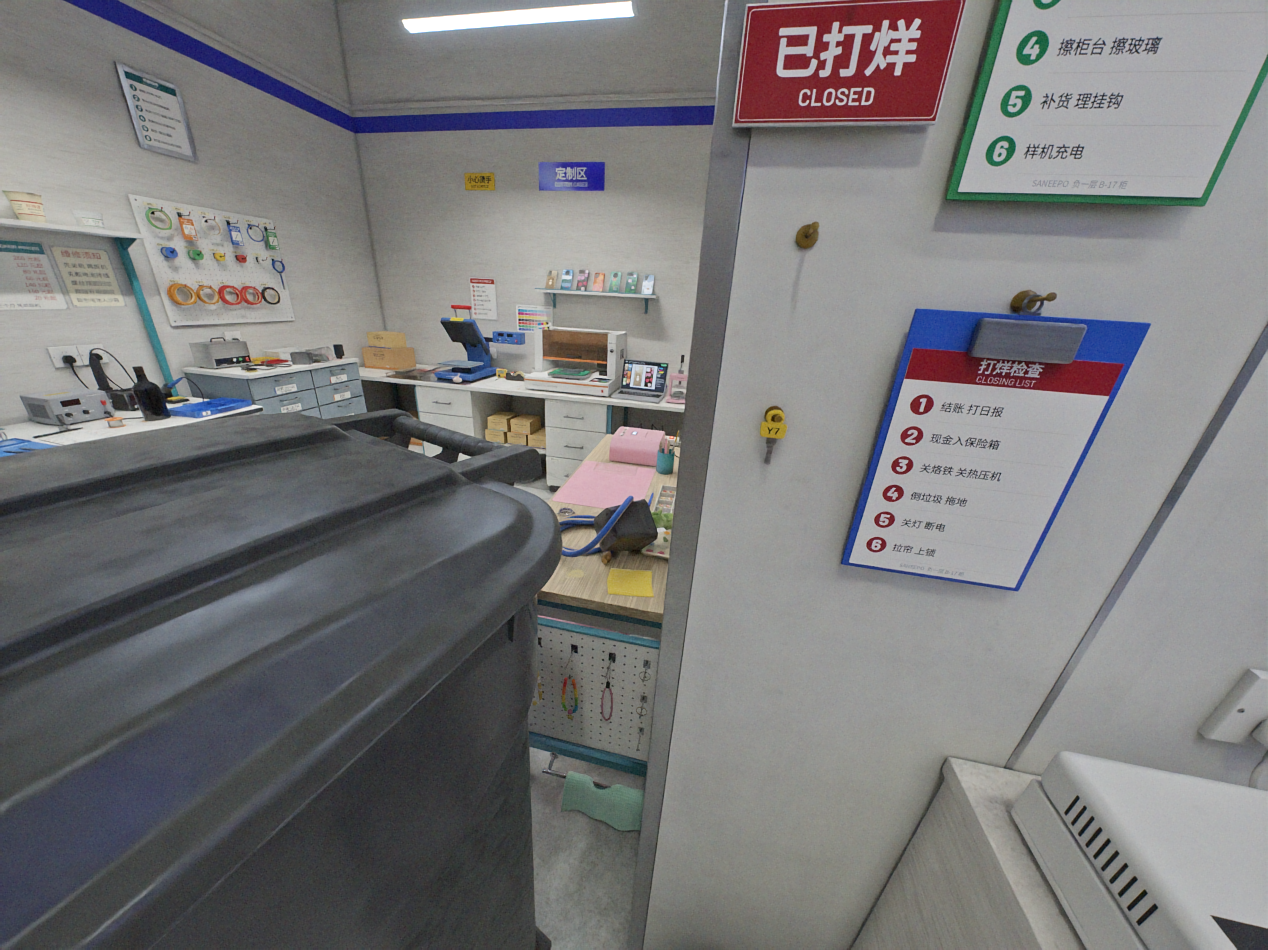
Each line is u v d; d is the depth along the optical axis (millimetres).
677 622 491
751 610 463
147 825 178
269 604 258
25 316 1640
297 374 2346
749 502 418
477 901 490
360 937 305
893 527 383
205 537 290
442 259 3173
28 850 156
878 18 264
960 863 439
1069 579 378
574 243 2933
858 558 401
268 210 2482
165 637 230
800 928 662
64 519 334
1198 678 385
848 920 628
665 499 1361
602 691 960
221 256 2229
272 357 2511
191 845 175
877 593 424
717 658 498
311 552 310
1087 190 273
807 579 435
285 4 2417
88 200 1766
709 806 599
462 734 347
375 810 283
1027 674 421
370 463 427
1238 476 322
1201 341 298
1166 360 306
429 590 296
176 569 258
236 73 2228
